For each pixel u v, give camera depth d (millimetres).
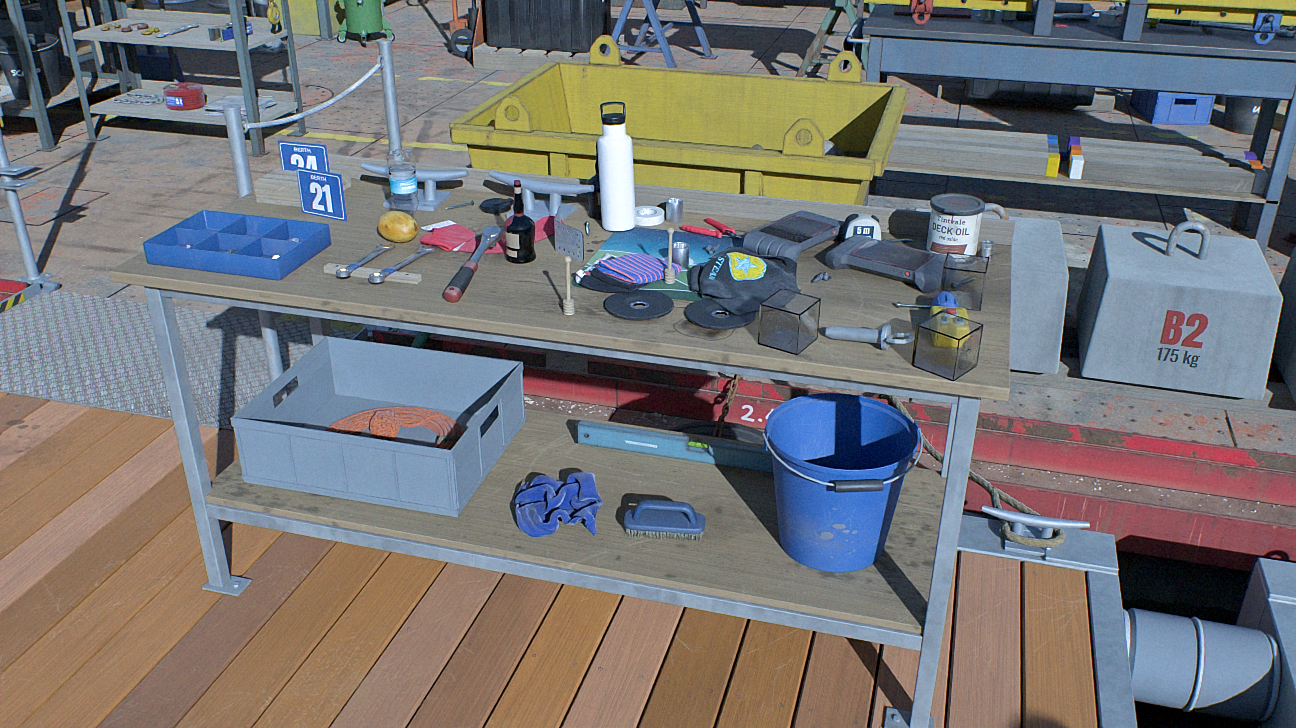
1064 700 2328
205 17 5722
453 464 2387
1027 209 4908
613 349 2047
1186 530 3126
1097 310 3314
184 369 2386
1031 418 3333
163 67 6041
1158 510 3122
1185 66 4138
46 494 2969
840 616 2184
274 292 2148
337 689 2348
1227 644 2488
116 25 5640
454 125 3505
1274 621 2547
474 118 3589
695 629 2515
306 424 2775
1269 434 3258
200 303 4021
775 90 4067
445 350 3677
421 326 2141
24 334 3786
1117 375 3360
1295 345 3328
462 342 3649
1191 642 2500
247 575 2676
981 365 1896
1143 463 3176
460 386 2795
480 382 2774
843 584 2253
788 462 2191
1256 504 3123
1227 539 3104
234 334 3791
